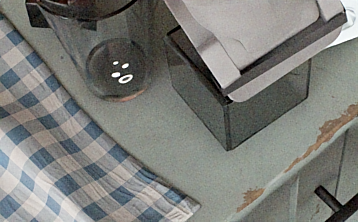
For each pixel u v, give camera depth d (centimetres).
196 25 51.7
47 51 77.0
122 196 70.0
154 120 73.2
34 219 69.9
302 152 70.9
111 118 73.6
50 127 72.6
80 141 72.6
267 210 81.4
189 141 72.1
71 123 73.5
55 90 75.1
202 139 72.1
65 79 75.6
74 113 73.9
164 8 78.0
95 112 74.0
